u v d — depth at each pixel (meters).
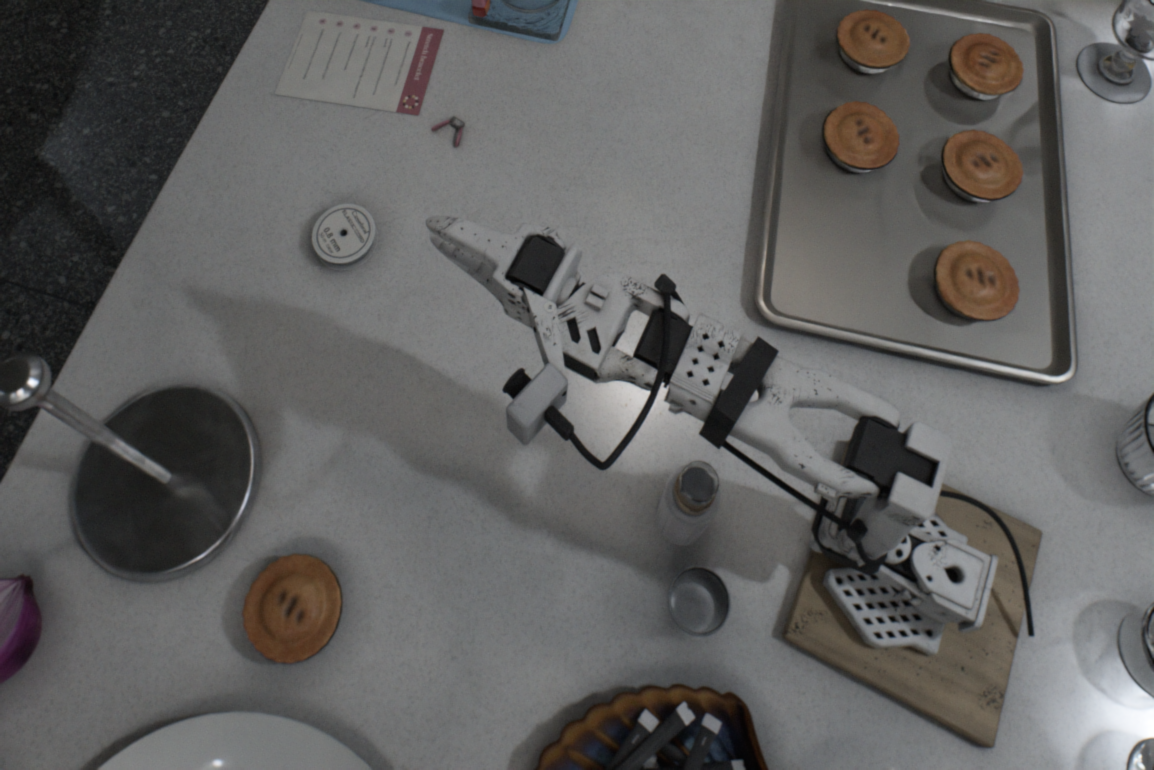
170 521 0.781
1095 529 0.797
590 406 0.848
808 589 0.760
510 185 0.963
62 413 0.629
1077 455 0.830
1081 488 0.815
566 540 0.790
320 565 0.753
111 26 2.161
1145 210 0.957
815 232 0.938
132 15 2.178
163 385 0.854
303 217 0.943
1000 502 0.809
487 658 0.743
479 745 0.711
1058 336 0.882
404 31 1.064
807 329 0.870
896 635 0.727
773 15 1.083
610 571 0.778
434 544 0.787
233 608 0.759
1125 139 1.001
